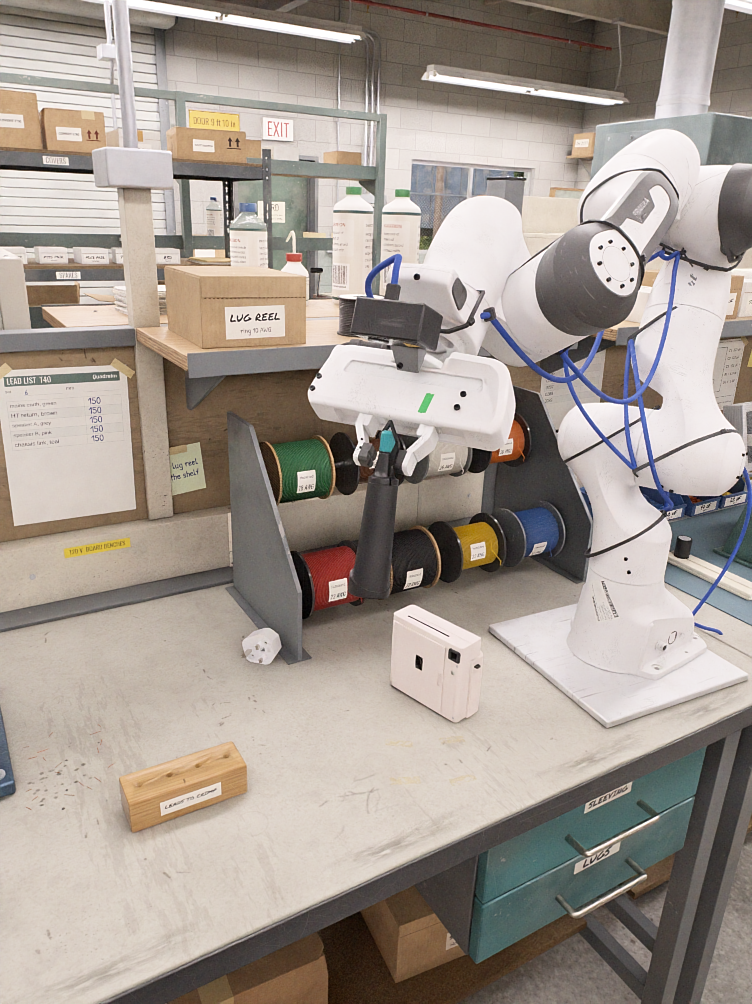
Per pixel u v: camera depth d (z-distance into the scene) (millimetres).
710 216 958
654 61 8283
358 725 1012
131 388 1274
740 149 2144
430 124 8247
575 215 2276
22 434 1209
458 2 7954
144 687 1077
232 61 7033
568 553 1458
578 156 8956
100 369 1237
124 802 835
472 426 663
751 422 1616
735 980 1644
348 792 894
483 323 731
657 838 1151
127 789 829
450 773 930
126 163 1121
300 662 1149
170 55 6758
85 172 3368
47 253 3053
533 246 2170
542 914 1051
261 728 999
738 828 1323
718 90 7698
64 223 6706
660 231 776
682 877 1312
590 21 8845
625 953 1510
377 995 1392
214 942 705
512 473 1566
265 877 776
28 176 6451
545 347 770
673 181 875
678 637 1168
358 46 7576
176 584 1365
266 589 1220
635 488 1112
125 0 1088
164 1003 684
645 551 1072
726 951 1710
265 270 1175
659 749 987
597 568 1120
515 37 8422
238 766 869
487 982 1431
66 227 6724
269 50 7165
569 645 1188
